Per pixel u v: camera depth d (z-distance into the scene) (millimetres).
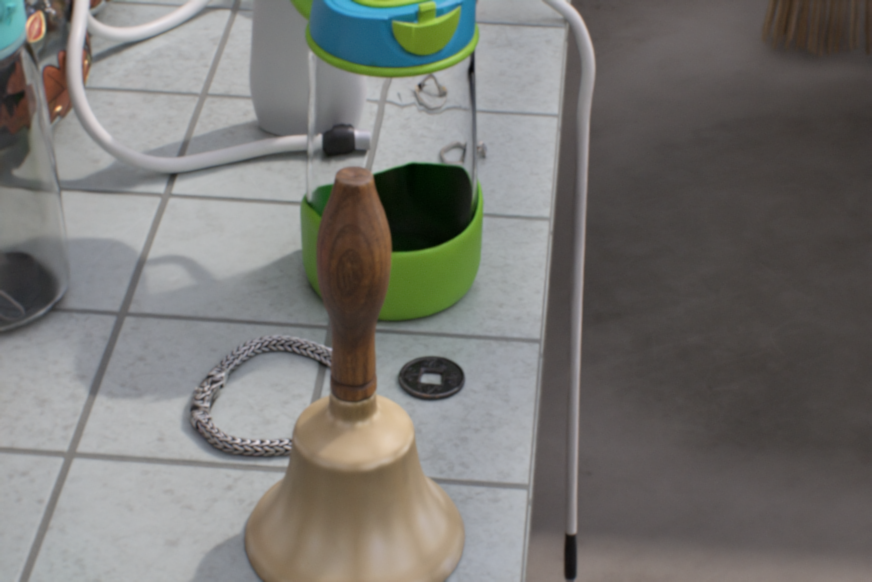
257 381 848
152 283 905
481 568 757
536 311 892
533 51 1087
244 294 899
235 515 779
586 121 1146
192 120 1025
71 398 837
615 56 2761
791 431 2104
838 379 2177
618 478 2039
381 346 869
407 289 868
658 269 2343
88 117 962
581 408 2130
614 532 1973
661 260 2358
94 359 859
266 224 946
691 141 2579
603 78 2710
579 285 1205
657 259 2360
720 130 2603
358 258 684
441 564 749
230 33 1099
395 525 738
